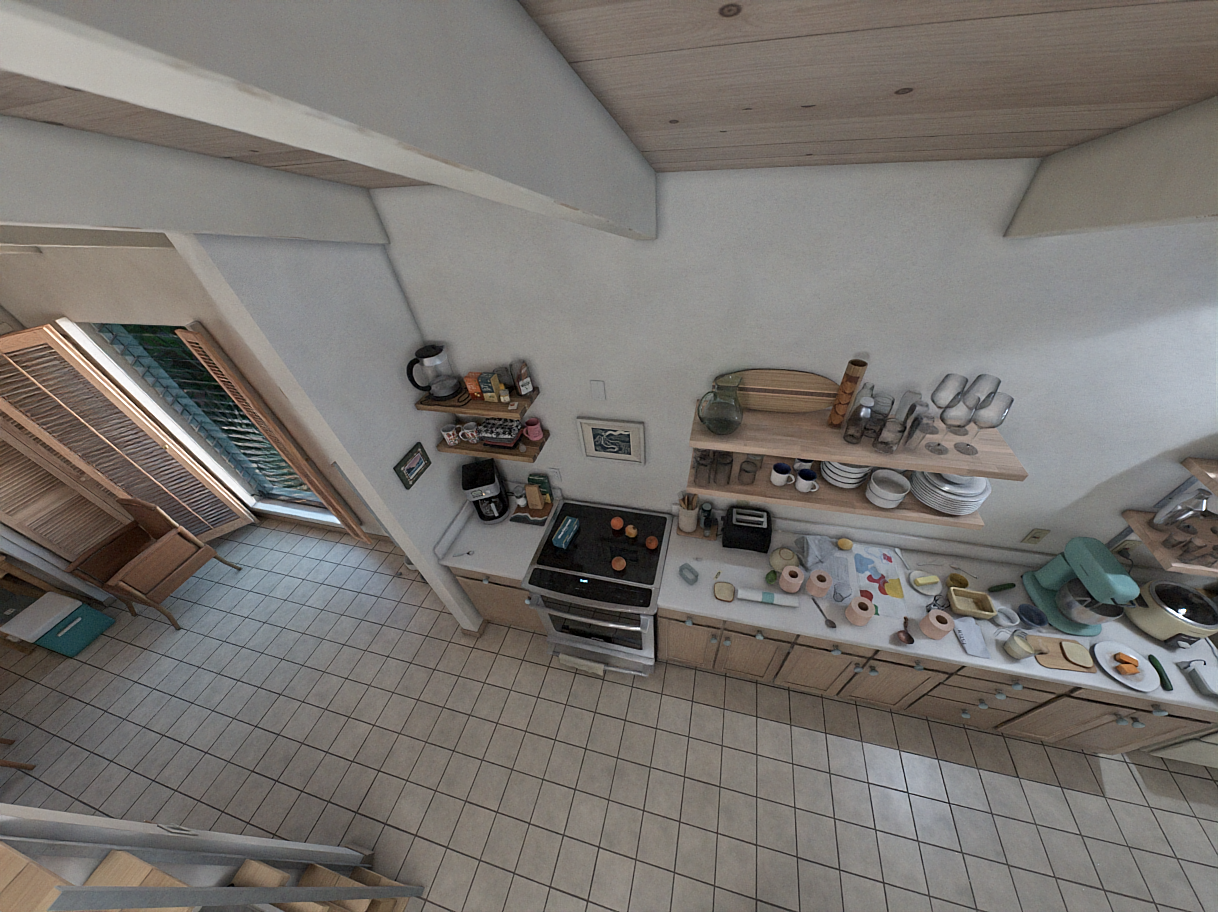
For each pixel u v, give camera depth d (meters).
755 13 0.500
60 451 2.809
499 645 2.919
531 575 2.285
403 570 3.465
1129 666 1.689
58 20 0.163
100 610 3.361
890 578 2.120
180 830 1.300
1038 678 1.743
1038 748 2.247
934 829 2.036
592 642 2.618
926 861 1.953
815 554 2.230
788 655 2.205
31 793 2.402
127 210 0.979
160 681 2.878
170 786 2.394
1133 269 1.219
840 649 2.016
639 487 2.470
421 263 1.795
